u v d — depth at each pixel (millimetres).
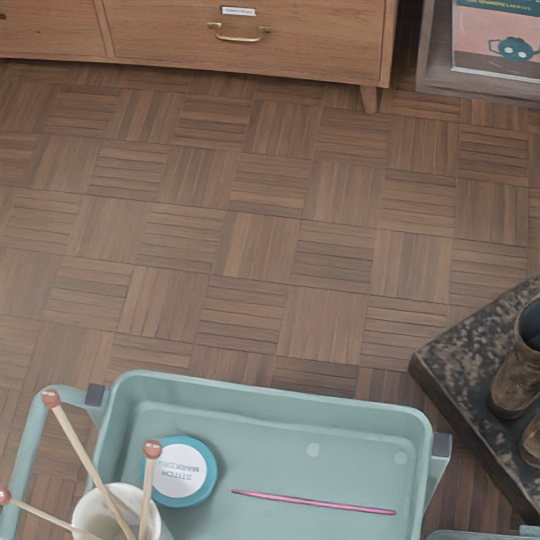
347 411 786
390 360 1622
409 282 1706
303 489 800
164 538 695
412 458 811
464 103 1938
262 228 1780
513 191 1810
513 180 1824
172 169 1865
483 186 1818
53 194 1843
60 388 774
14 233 1796
